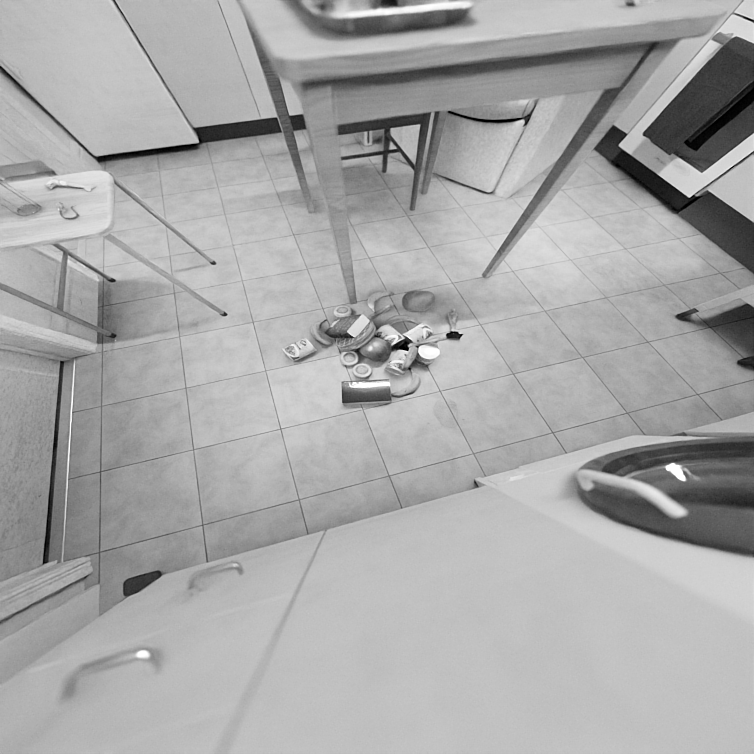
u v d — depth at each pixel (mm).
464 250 1175
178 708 241
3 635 538
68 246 1186
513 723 170
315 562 463
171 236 1211
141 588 655
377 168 1418
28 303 827
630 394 902
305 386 915
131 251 667
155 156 1464
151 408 884
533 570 308
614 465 542
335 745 182
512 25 367
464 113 1071
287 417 871
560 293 1077
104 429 856
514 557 341
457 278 1110
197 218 1260
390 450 829
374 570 391
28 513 714
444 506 580
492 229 1228
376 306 1052
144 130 1338
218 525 746
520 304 1055
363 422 864
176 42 1113
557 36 367
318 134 435
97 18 990
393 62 353
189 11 1045
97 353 968
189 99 1292
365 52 337
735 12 900
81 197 653
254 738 199
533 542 364
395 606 305
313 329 970
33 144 1158
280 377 929
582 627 224
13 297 794
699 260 1149
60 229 607
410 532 491
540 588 278
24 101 1121
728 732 144
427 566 369
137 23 1044
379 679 222
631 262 1145
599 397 898
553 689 184
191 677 273
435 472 802
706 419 867
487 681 200
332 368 943
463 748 164
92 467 809
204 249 1178
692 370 938
